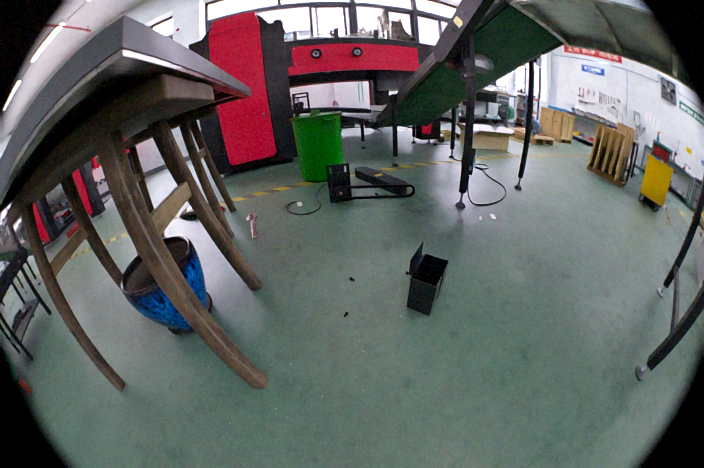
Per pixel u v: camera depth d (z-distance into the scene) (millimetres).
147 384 343
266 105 1554
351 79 2701
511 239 771
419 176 1386
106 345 399
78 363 279
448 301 575
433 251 761
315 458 273
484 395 341
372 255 772
